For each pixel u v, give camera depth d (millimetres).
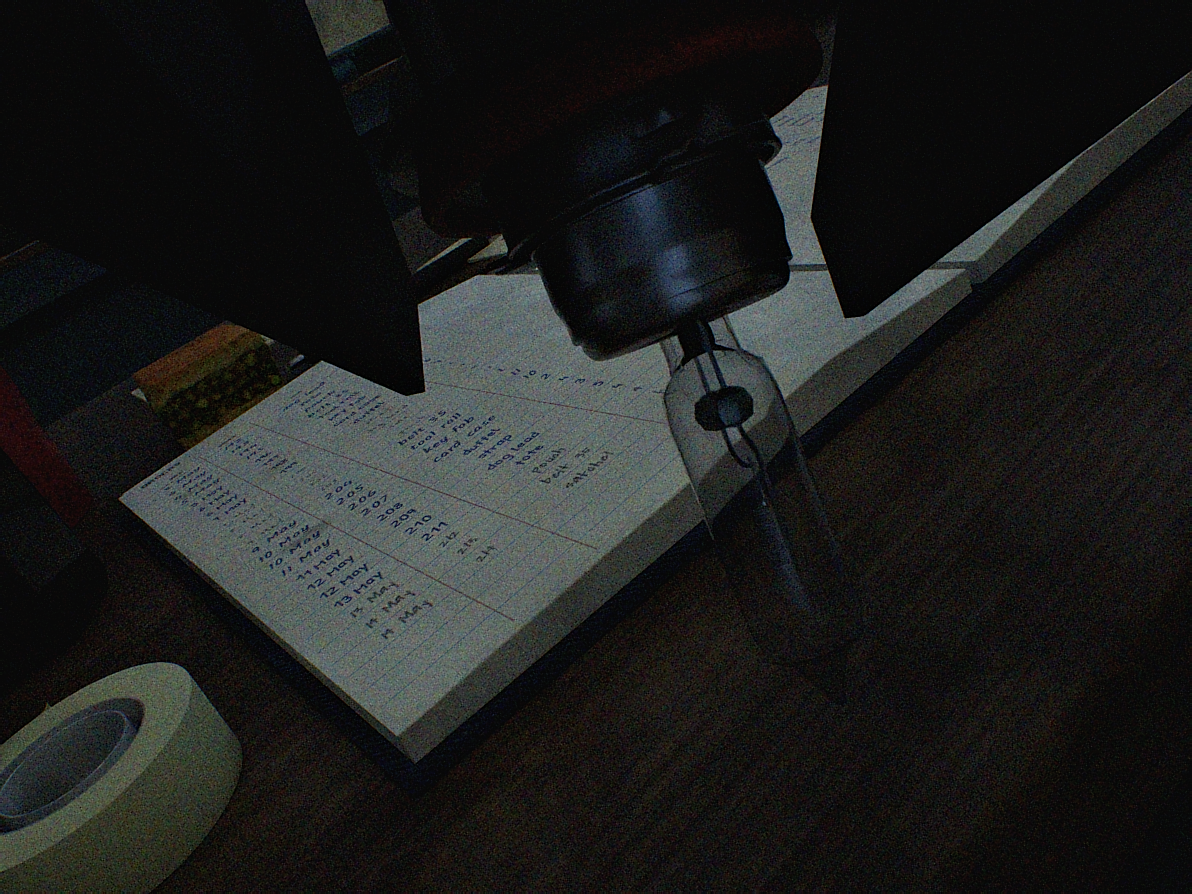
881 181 69
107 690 221
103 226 51
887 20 65
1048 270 249
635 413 244
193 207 51
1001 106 55
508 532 222
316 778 196
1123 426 186
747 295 67
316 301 62
